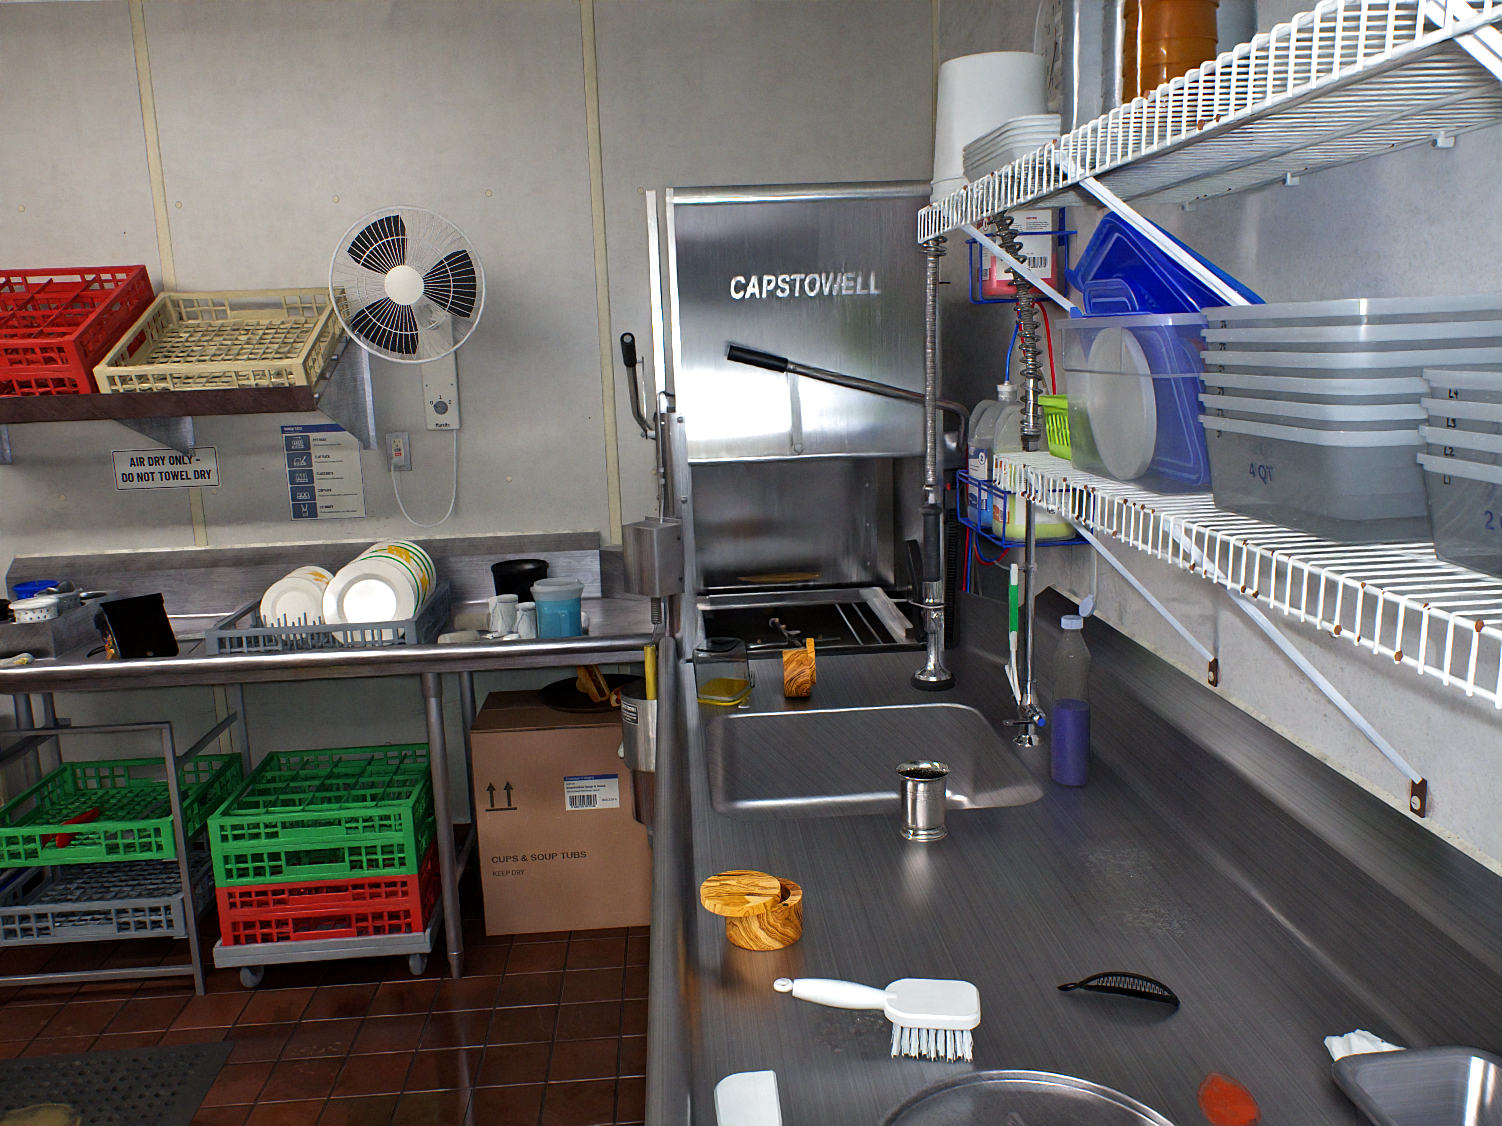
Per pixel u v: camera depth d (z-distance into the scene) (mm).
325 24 3261
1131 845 1726
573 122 3346
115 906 2986
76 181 3295
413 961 3071
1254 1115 1130
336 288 3068
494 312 3428
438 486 3509
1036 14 2498
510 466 3511
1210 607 1810
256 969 3062
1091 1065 1216
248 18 3246
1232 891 1576
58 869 3337
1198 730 1745
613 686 3539
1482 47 631
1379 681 1379
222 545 3501
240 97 3281
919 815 1762
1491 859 1199
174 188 3314
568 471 3524
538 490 3529
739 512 3384
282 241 3357
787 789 2436
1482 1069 1043
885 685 2553
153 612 3008
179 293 3274
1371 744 1401
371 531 3521
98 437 3424
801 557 3419
